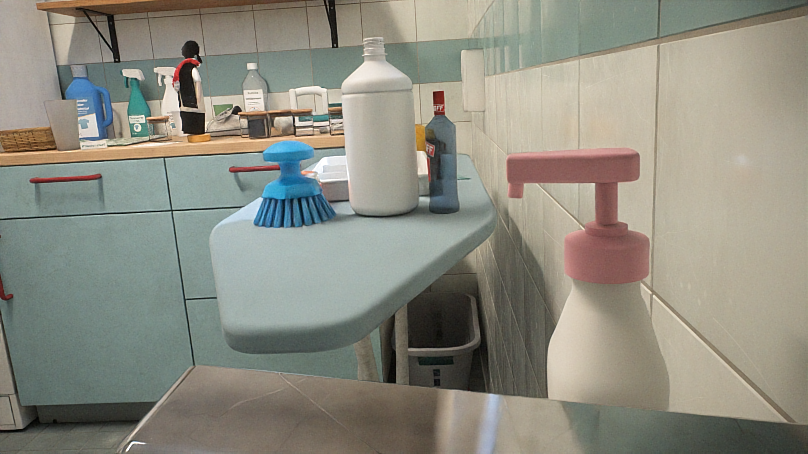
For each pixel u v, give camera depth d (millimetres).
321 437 61
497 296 1526
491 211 795
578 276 236
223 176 1812
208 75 2344
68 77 2372
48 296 1925
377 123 763
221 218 1841
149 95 2372
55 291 1920
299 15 2279
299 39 2298
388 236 691
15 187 1852
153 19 2309
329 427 63
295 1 2258
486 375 2137
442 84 2308
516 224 1065
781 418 241
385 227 737
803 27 213
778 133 232
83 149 1865
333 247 657
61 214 1863
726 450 64
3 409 2030
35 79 2194
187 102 1847
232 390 68
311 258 618
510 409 69
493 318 1693
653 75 362
